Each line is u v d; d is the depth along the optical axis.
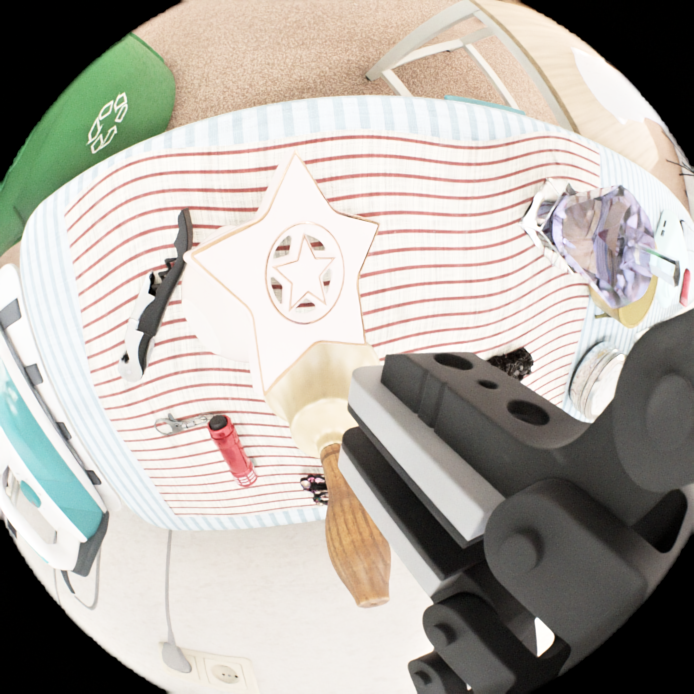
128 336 0.183
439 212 0.199
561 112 0.316
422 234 0.204
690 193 1.061
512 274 0.225
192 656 0.231
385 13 0.637
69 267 0.162
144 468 0.250
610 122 0.299
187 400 0.228
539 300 0.244
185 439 0.244
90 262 0.165
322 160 0.172
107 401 0.213
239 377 0.227
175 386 0.221
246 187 0.171
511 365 0.251
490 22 0.228
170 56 0.582
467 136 0.176
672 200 0.217
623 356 0.257
